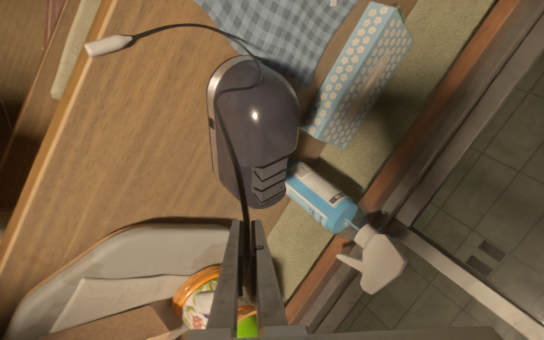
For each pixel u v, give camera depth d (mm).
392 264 450
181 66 344
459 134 535
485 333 63
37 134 758
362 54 487
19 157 760
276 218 673
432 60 561
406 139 519
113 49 281
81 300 389
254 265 128
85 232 379
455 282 505
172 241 443
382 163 586
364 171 604
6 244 333
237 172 155
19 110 894
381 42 490
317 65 490
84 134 315
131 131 347
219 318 89
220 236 514
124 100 323
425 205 554
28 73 862
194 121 396
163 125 370
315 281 574
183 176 434
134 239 395
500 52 498
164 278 474
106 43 274
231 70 352
